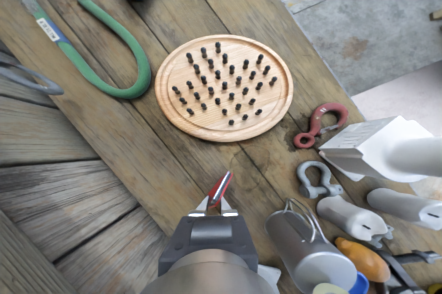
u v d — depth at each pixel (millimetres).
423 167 156
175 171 260
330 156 244
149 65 242
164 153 258
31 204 153
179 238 90
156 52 248
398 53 1146
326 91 258
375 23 1129
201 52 215
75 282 143
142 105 252
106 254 181
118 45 246
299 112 259
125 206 252
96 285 154
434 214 205
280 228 225
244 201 266
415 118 597
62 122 257
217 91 232
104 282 162
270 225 250
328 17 1119
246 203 266
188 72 229
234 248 82
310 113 259
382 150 188
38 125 216
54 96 249
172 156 259
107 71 248
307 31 1121
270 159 263
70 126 266
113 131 254
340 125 249
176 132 256
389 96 663
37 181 171
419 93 566
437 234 278
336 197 258
